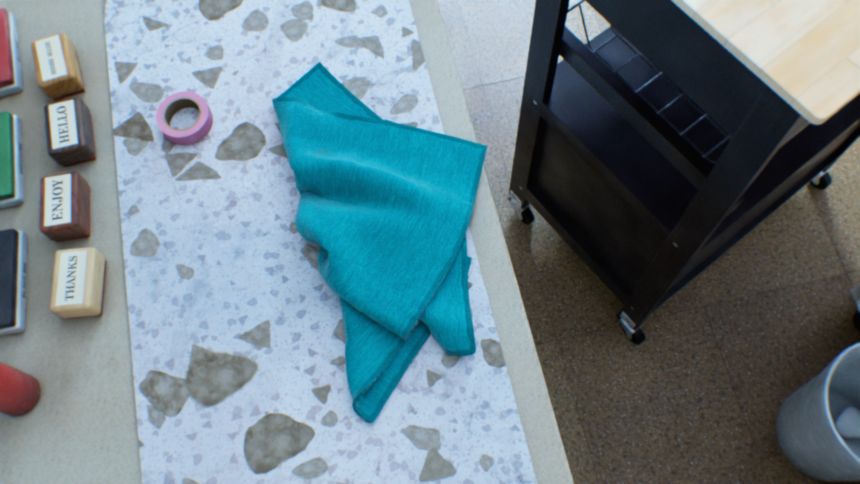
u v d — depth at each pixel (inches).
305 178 26.38
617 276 56.72
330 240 24.87
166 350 25.34
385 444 24.02
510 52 71.61
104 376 25.18
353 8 30.22
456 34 72.53
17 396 23.73
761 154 33.97
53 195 26.38
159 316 25.78
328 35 29.78
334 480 23.67
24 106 29.11
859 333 60.90
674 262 46.89
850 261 63.12
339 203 26.46
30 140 28.55
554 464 23.74
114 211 27.37
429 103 28.53
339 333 25.38
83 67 29.68
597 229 54.83
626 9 35.84
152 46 29.83
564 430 58.81
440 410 24.36
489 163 67.41
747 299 62.19
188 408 24.62
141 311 25.87
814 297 62.09
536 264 63.83
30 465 24.20
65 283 25.18
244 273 26.26
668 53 35.25
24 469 24.16
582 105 48.88
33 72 29.66
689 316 61.82
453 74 29.07
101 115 28.86
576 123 47.82
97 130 28.63
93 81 29.43
